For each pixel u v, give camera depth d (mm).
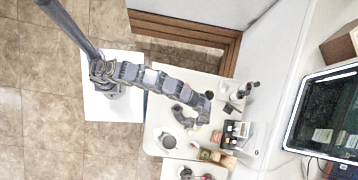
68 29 449
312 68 730
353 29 596
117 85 753
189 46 1565
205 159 1041
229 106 914
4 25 1341
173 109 905
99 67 492
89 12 1399
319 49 713
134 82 428
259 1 901
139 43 1502
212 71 1648
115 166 1748
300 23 711
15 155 1588
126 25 1455
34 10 1344
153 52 1536
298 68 721
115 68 455
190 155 1027
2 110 1483
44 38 1397
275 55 838
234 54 1261
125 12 1431
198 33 1251
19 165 1615
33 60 1424
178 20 1120
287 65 753
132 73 427
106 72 473
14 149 1574
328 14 683
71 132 1607
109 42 1469
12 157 1589
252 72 1018
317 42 705
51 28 1387
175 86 436
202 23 1142
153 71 419
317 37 700
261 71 932
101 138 1659
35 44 1399
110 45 1475
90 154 1685
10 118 1507
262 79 915
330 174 834
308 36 693
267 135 823
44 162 1640
